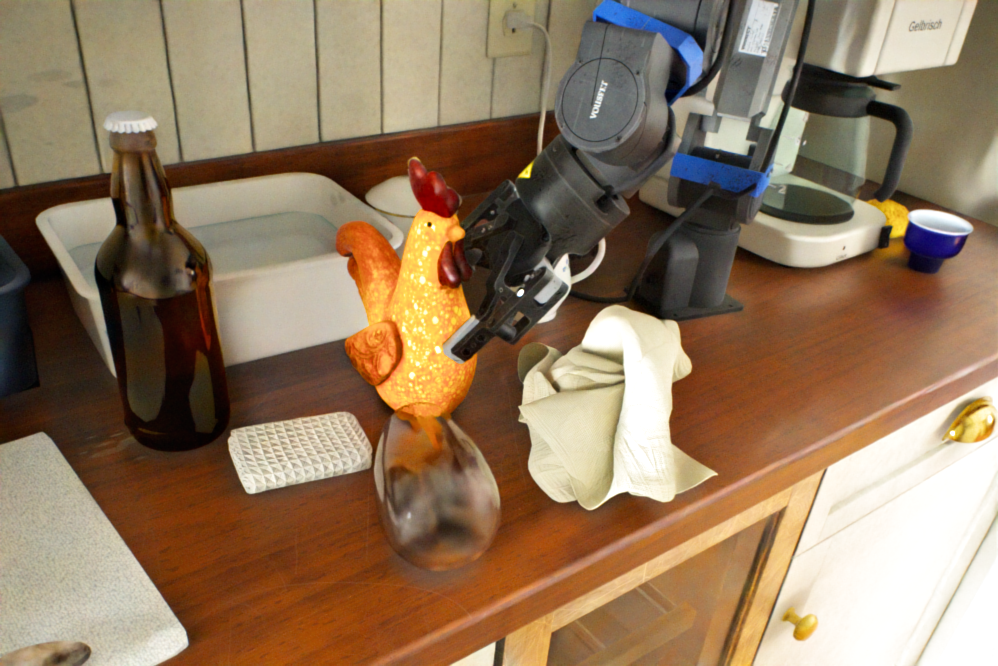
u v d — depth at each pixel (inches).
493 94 42.66
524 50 42.10
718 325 34.54
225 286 27.58
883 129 50.37
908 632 54.46
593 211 23.57
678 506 25.11
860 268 40.14
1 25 29.27
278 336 29.88
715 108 32.00
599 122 20.75
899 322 35.81
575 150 24.76
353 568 22.24
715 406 29.63
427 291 25.15
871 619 47.62
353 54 37.29
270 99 36.15
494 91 42.57
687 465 26.39
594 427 24.83
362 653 20.02
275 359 30.30
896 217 42.76
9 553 21.69
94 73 31.75
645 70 20.18
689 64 21.59
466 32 39.97
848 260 40.82
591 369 26.42
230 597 21.16
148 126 21.03
